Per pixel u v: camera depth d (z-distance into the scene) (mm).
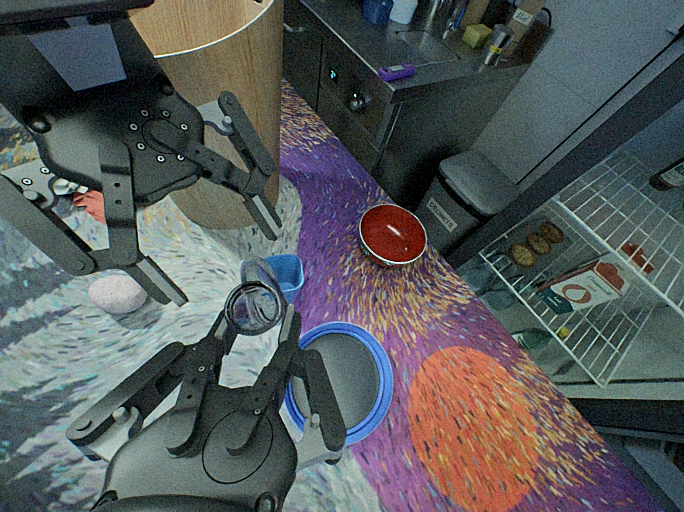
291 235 542
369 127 824
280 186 598
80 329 389
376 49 742
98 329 393
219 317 191
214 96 283
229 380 397
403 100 707
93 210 464
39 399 343
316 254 532
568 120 937
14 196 119
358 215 605
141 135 145
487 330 529
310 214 578
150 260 155
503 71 878
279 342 178
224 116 176
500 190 1033
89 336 387
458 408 445
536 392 487
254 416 125
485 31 888
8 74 106
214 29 409
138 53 129
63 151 128
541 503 403
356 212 608
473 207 1011
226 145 343
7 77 107
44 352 367
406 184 1186
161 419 126
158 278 157
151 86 145
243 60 272
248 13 380
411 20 903
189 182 163
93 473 321
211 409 132
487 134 1189
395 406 427
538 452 438
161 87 150
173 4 376
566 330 840
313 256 529
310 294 489
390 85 662
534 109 1006
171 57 238
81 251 134
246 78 290
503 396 471
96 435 120
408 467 390
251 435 119
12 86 108
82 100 126
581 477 433
